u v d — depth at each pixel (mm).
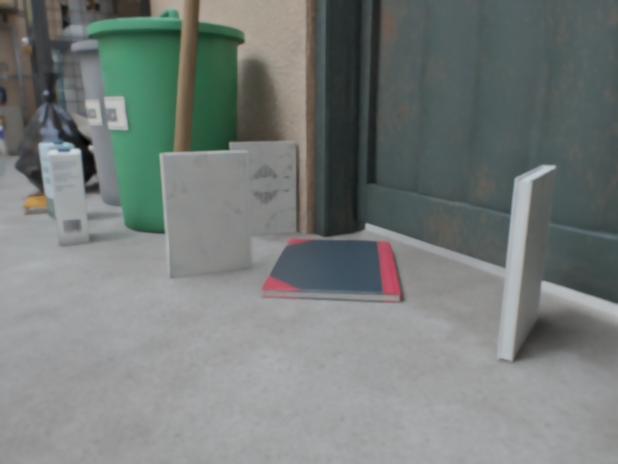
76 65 2072
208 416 462
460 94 851
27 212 1345
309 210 1125
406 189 1005
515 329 548
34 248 1019
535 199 538
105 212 1376
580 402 485
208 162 822
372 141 1079
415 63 945
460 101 854
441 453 412
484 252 828
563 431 441
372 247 974
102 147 1425
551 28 702
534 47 724
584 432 440
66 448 418
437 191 922
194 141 1096
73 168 1014
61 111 1672
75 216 1035
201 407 476
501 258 799
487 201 825
